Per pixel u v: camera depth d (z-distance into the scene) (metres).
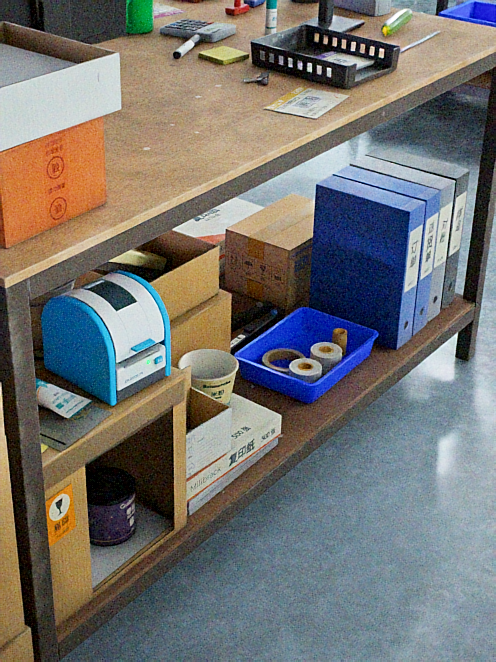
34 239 1.626
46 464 1.757
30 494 1.715
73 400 1.868
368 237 2.654
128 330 1.857
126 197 1.763
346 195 2.645
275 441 2.378
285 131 2.033
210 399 2.207
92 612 1.958
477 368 3.017
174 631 2.166
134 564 2.053
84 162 1.671
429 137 4.530
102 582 2.010
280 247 2.825
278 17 2.710
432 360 3.048
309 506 2.500
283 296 2.881
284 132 2.029
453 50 2.501
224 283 3.016
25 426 1.656
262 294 2.922
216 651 2.124
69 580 1.904
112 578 2.009
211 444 2.167
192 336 2.420
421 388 2.926
